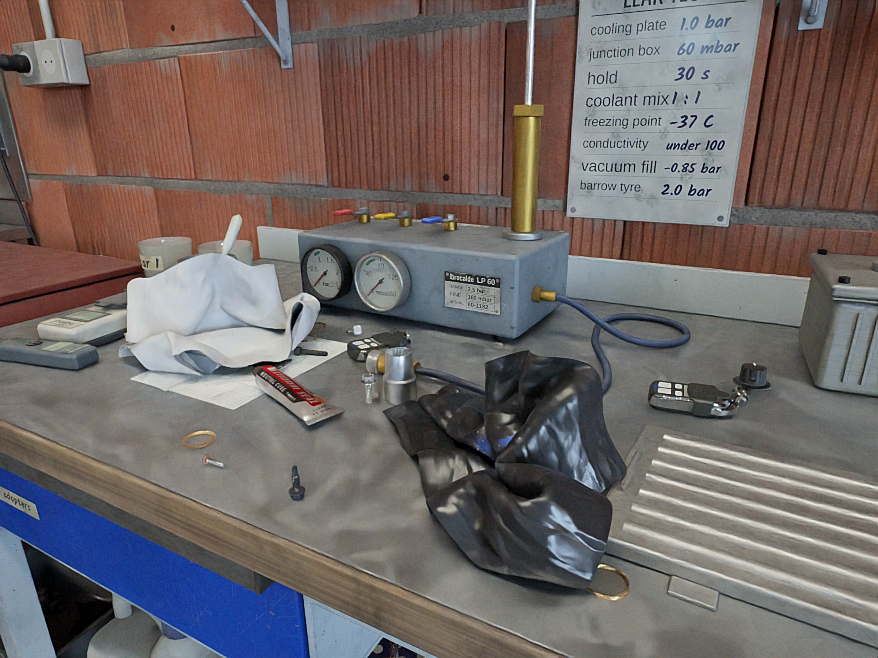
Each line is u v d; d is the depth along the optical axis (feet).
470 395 1.615
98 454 1.452
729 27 2.197
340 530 1.168
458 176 2.939
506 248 2.128
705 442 1.377
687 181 2.423
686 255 2.533
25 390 1.815
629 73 2.408
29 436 1.560
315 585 1.127
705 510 1.143
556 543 0.969
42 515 1.965
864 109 2.090
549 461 1.151
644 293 2.539
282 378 1.707
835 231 2.246
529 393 1.238
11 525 2.130
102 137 4.207
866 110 2.088
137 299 2.028
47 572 4.093
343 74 3.089
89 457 1.449
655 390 1.655
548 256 2.258
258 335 2.162
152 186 4.105
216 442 1.502
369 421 1.600
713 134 2.327
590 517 0.991
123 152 4.143
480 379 1.856
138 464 1.407
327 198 3.389
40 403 1.728
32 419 1.632
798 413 1.616
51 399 1.752
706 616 0.955
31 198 4.868
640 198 2.532
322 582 1.113
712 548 1.034
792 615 0.942
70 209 4.675
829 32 2.074
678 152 2.407
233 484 1.324
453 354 2.062
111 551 1.789
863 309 1.637
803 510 1.150
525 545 0.981
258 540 1.176
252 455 1.440
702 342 2.148
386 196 3.193
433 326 2.353
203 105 3.635
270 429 1.563
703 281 2.408
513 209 2.286
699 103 2.318
